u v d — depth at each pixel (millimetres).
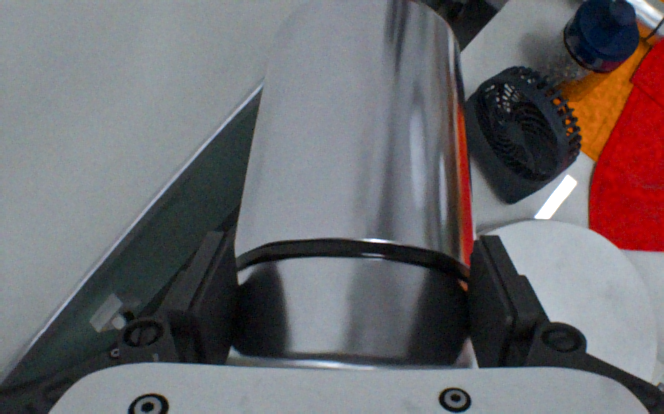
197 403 67
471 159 528
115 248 588
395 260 135
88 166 440
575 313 440
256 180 164
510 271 121
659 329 481
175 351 96
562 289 445
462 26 1362
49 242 467
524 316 105
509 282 117
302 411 66
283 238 141
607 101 529
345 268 133
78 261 546
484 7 1371
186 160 601
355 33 176
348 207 141
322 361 122
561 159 388
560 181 519
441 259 141
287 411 66
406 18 184
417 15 188
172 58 436
